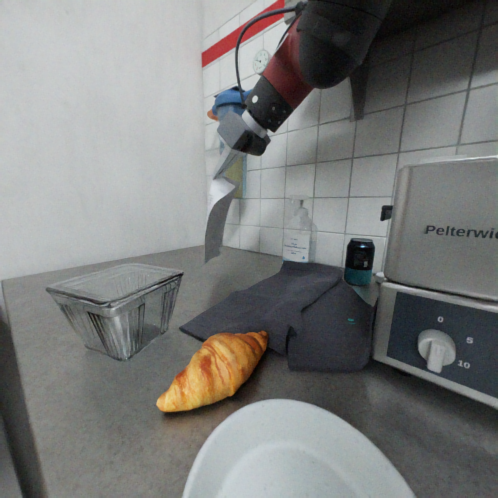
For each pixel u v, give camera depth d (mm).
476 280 175
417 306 202
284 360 255
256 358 230
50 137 550
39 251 564
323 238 647
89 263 653
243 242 858
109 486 140
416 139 477
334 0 212
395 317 215
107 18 605
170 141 795
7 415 561
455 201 175
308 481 138
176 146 816
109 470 149
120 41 635
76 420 183
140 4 661
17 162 513
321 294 415
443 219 182
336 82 271
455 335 188
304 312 359
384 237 547
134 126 696
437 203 183
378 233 552
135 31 661
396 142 500
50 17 521
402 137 492
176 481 143
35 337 296
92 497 135
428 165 183
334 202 610
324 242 647
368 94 520
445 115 442
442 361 173
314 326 318
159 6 703
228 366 204
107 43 612
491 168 160
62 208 587
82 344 282
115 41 626
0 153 491
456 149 441
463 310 182
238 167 695
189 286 482
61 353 265
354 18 218
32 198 541
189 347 277
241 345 221
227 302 393
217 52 790
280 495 132
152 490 139
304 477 140
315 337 292
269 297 402
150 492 138
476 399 187
